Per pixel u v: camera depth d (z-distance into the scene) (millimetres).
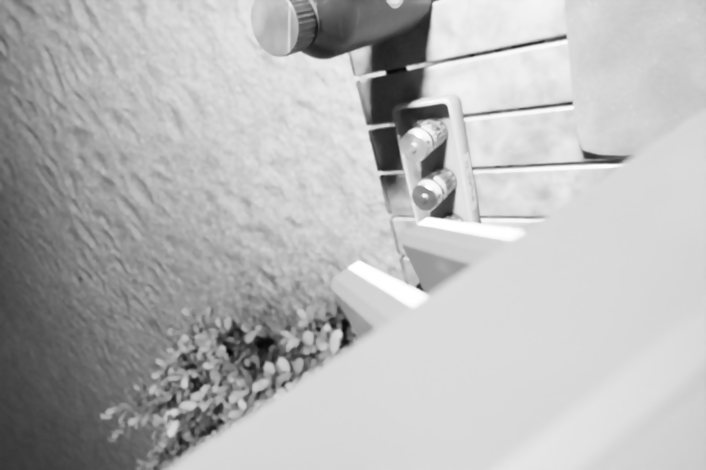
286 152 1727
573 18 417
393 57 550
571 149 489
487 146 537
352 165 1589
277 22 358
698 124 54
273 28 362
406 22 468
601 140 445
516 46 862
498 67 491
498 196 559
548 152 503
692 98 388
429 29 512
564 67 457
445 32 504
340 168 1623
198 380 2162
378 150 622
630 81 407
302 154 1689
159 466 1922
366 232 1696
